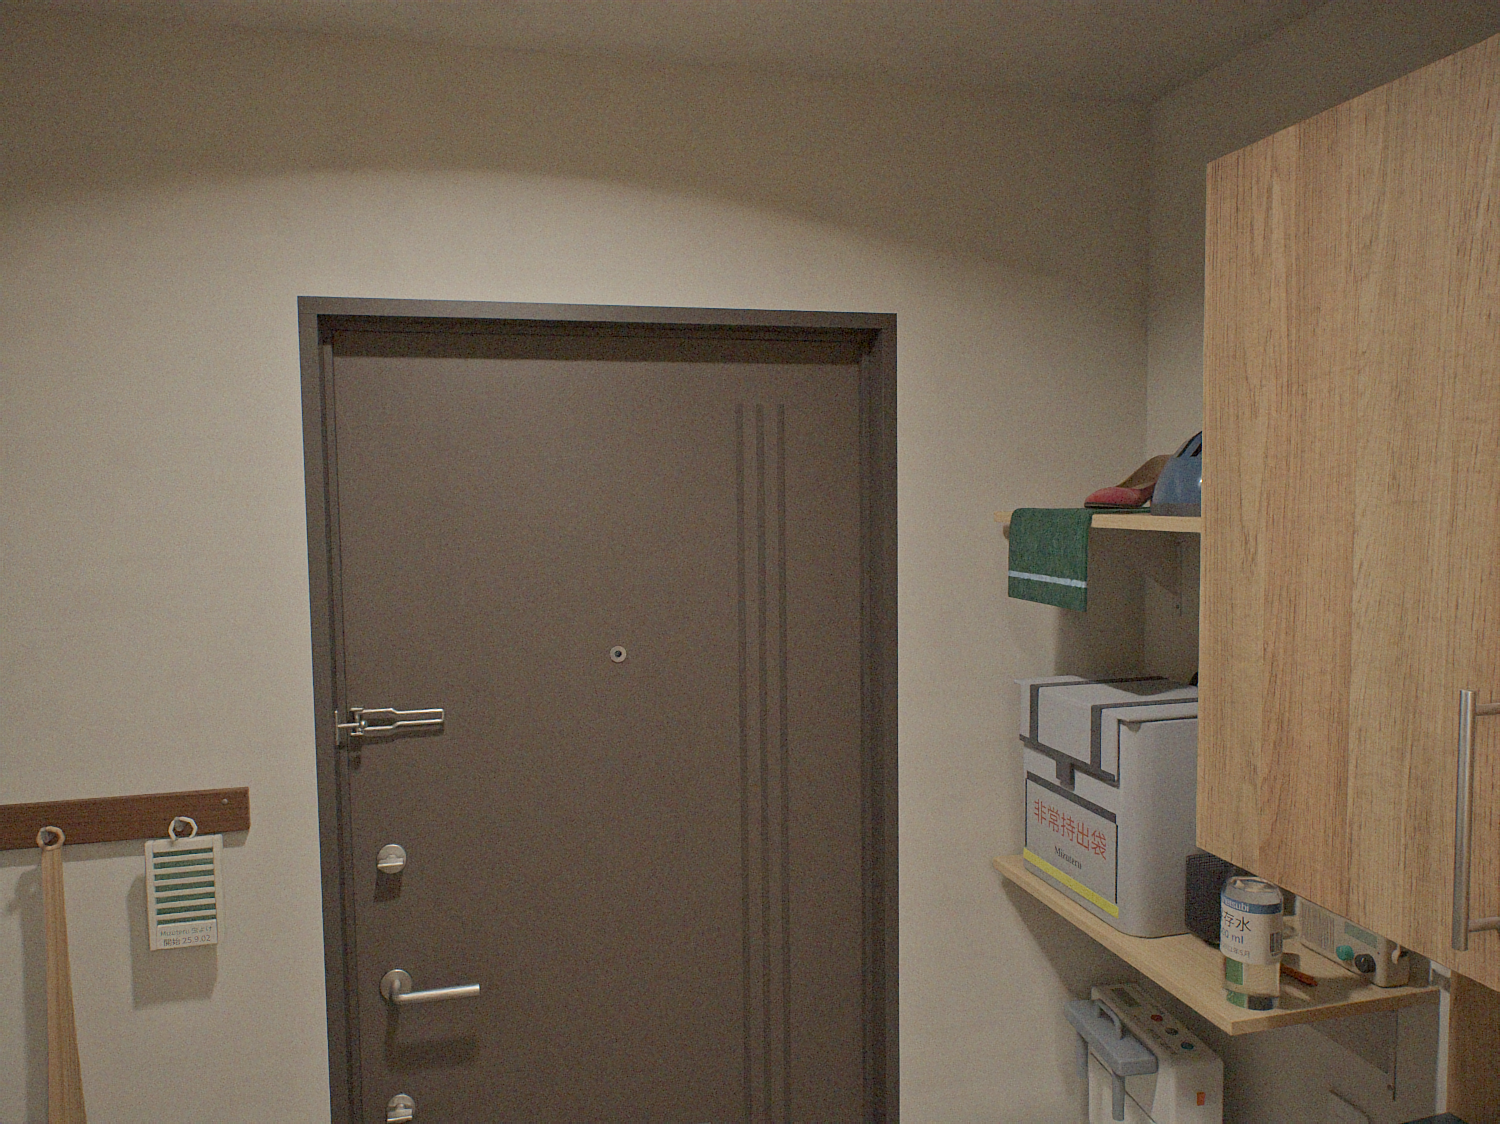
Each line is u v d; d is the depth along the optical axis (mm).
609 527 1703
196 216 1458
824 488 1788
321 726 1539
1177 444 1762
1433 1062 1322
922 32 1506
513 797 1693
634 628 1723
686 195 1620
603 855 1734
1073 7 1434
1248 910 1246
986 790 1808
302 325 1499
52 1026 1440
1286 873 1045
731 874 1790
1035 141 1755
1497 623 822
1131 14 1458
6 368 1413
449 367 1628
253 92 1465
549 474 1675
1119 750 1468
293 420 1504
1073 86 1718
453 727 1663
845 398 1787
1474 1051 1251
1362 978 1337
